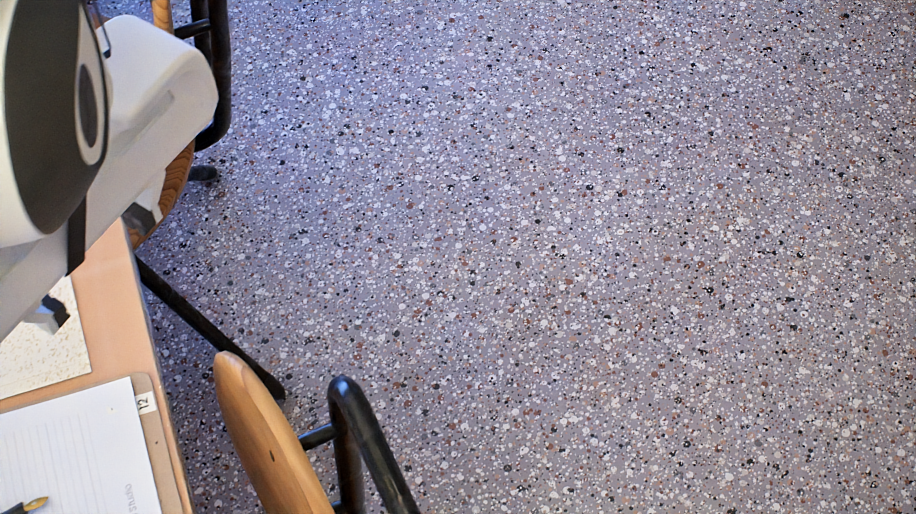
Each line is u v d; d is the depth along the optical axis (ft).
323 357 6.652
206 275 6.914
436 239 6.957
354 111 7.385
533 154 7.191
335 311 6.776
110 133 2.388
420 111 7.365
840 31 7.516
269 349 6.687
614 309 6.709
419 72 7.498
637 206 7.000
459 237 6.957
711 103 7.305
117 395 3.761
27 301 2.417
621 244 6.892
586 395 6.486
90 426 3.719
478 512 6.218
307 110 7.404
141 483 3.628
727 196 7.006
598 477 6.276
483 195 7.077
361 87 7.465
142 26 2.469
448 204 7.059
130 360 3.838
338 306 6.790
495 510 6.219
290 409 6.521
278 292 6.845
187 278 6.910
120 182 2.486
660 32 7.564
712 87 7.358
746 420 6.380
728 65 7.428
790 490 6.195
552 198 7.048
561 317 6.701
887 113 7.223
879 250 6.804
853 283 6.717
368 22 7.694
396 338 6.686
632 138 7.213
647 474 6.271
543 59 7.504
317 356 6.656
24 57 1.726
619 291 6.758
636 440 6.358
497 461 6.339
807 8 7.608
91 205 2.446
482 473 6.313
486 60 7.518
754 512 6.151
